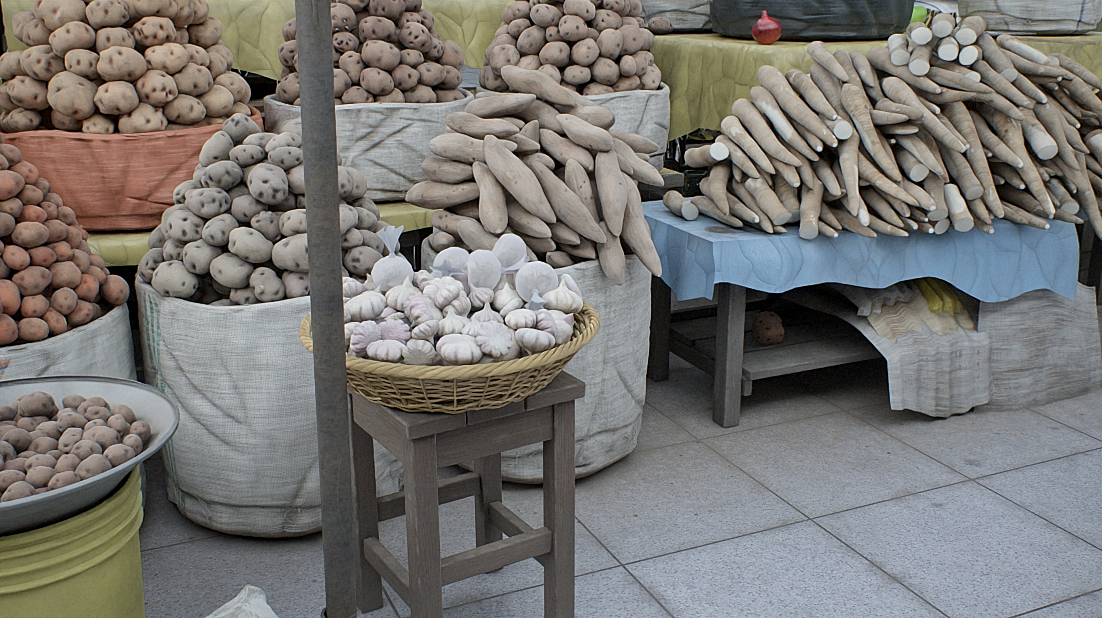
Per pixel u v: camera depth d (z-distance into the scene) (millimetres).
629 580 1827
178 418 1409
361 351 1393
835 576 1837
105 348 1809
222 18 2645
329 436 1326
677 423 2466
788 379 2731
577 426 2093
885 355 2387
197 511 1953
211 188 1840
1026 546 1931
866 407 2553
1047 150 2370
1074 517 2033
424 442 1445
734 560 1888
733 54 2919
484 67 2709
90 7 2097
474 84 10175
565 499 1603
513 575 1844
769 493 2132
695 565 1873
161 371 1876
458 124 2067
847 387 2677
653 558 1896
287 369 1818
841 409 2542
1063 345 2564
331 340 1292
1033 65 2568
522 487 2161
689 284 2310
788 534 1975
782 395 2628
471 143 2031
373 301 1470
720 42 2993
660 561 1886
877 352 2538
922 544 1939
